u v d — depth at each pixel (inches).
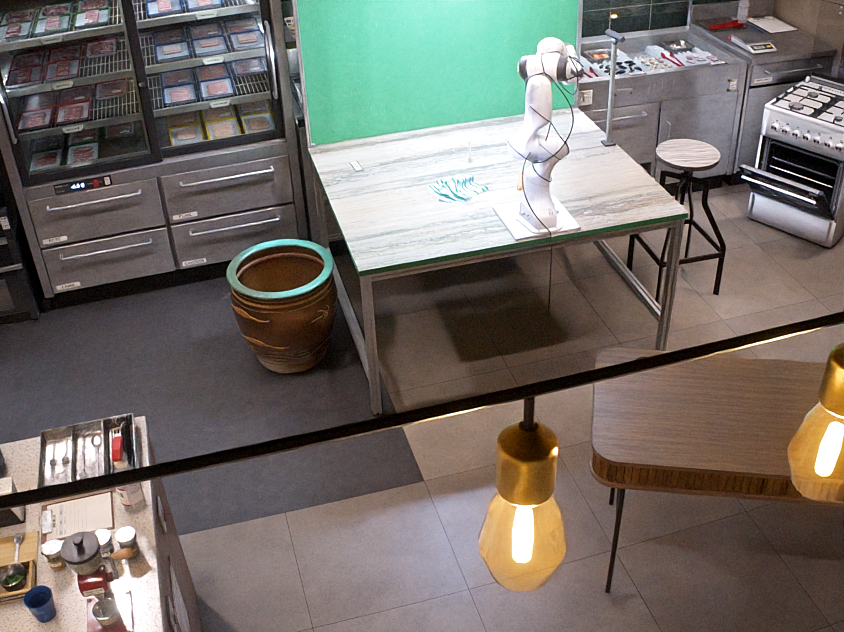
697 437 117.43
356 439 163.46
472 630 129.55
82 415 171.67
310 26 174.87
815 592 130.73
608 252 193.69
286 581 138.25
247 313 169.35
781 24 230.98
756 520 142.97
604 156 179.07
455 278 203.95
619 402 123.83
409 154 183.24
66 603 92.91
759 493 113.91
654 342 181.98
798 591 131.13
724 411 121.15
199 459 19.69
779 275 199.24
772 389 124.19
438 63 185.80
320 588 136.93
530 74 148.14
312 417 168.74
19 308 195.07
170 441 164.92
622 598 132.55
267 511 150.22
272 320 167.99
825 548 137.28
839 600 129.19
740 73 212.78
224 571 140.21
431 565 139.66
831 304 189.47
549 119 148.76
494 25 184.24
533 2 183.56
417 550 142.22
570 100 198.12
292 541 144.75
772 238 211.97
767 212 214.20
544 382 21.27
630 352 132.51
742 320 186.45
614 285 198.94
